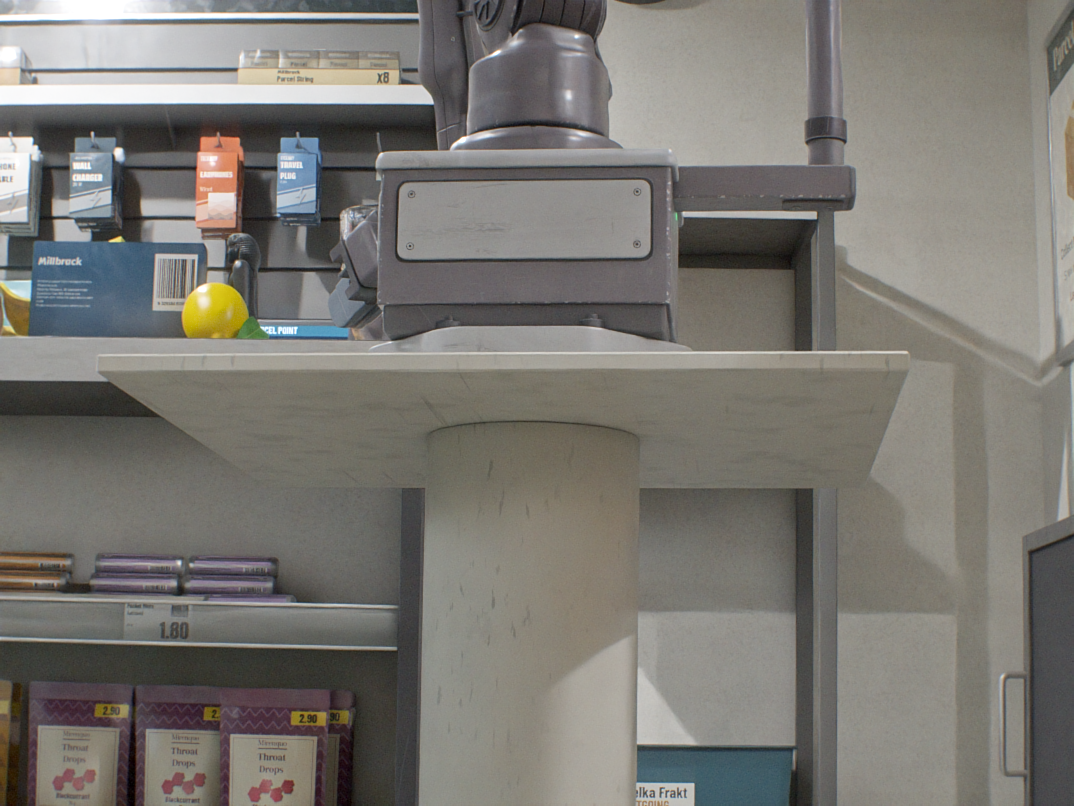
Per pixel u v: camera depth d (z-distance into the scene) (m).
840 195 1.529
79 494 2.138
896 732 4.044
